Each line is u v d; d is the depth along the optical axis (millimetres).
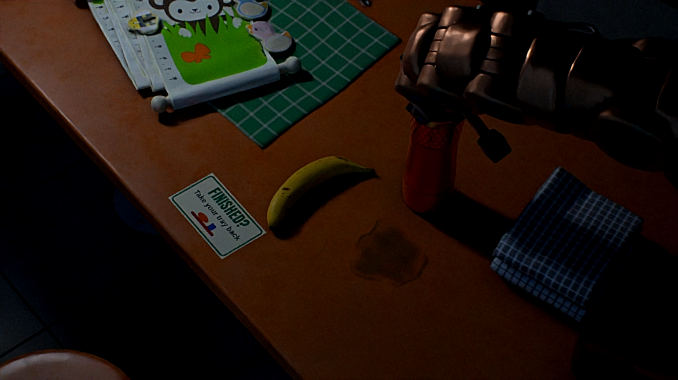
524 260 1920
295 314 1933
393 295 1956
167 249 2908
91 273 2867
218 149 2101
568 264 1912
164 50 2201
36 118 3105
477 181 2080
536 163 2104
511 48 1292
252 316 1929
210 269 1973
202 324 2803
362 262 1987
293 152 2102
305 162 2091
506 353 1906
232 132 2121
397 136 2126
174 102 2122
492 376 1884
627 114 1214
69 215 2951
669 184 2088
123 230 2933
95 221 2944
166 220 2021
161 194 2048
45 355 2231
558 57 1260
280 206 2011
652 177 2094
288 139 2117
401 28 2260
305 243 2004
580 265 1912
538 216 1956
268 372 2742
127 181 2060
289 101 2159
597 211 1976
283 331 1916
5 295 2829
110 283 2854
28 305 2817
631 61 1235
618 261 1953
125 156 2088
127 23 2217
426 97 1415
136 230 2931
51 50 2209
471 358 1900
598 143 1264
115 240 2917
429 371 1886
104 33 2218
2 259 2880
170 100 2123
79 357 2231
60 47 2213
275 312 1934
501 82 1289
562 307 1928
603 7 2624
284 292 1954
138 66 2181
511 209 2051
